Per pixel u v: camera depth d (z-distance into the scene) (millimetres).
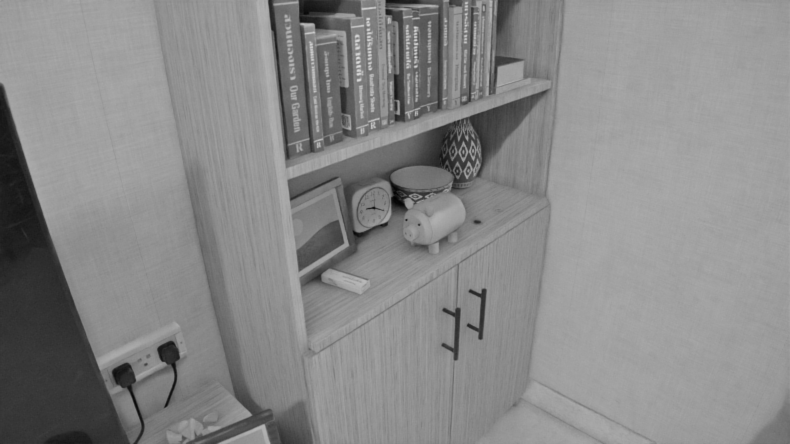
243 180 788
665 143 1139
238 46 675
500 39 1279
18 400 586
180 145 913
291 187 1119
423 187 1360
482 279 1200
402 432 1142
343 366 916
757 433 1187
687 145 1106
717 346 1199
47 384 609
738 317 1142
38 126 749
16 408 586
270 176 727
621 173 1237
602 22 1146
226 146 790
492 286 1248
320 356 863
